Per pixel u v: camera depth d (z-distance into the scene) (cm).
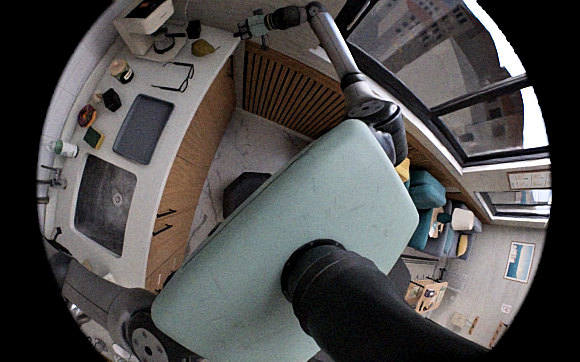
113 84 40.6
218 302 10.2
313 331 6.6
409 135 95.7
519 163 56.1
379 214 15.2
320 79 78.7
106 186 53.0
